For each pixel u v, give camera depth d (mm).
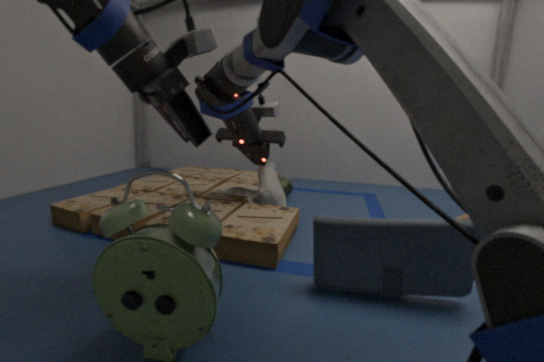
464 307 306
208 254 238
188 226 210
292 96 1008
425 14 162
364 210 690
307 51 245
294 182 989
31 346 228
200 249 231
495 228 116
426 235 303
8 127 660
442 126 135
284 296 336
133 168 1168
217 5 1001
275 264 400
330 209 692
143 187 684
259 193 618
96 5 236
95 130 952
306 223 591
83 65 865
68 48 801
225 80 393
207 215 227
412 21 145
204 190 675
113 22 249
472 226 286
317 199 779
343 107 974
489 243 103
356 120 972
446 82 131
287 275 385
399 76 154
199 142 346
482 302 106
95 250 423
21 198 673
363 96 950
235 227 447
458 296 304
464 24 824
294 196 804
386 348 249
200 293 213
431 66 137
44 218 543
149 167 1199
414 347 248
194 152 1142
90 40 253
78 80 854
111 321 225
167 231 228
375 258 325
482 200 121
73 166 873
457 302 316
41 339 237
